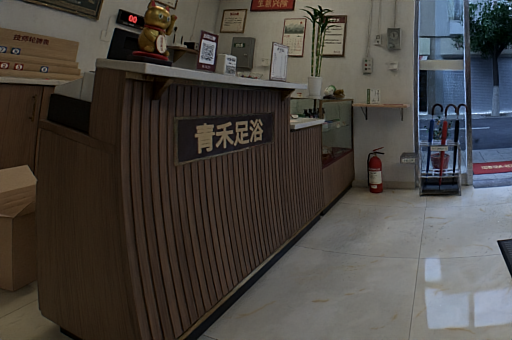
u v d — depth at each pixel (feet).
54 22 2.542
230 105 2.920
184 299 1.321
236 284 2.087
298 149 4.720
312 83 6.432
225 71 2.946
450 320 2.476
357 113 8.557
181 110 2.040
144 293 0.981
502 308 2.691
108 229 1.011
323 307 2.425
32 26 2.093
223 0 8.993
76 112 1.242
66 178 1.020
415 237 4.922
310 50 8.899
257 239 2.838
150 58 1.680
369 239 4.659
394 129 8.544
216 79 2.400
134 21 4.792
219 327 1.524
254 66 8.547
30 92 1.727
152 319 0.936
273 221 3.378
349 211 5.961
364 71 8.796
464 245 4.618
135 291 0.924
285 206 3.852
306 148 5.076
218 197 2.346
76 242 0.885
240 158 2.952
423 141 8.594
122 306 0.834
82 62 3.194
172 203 1.629
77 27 3.088
